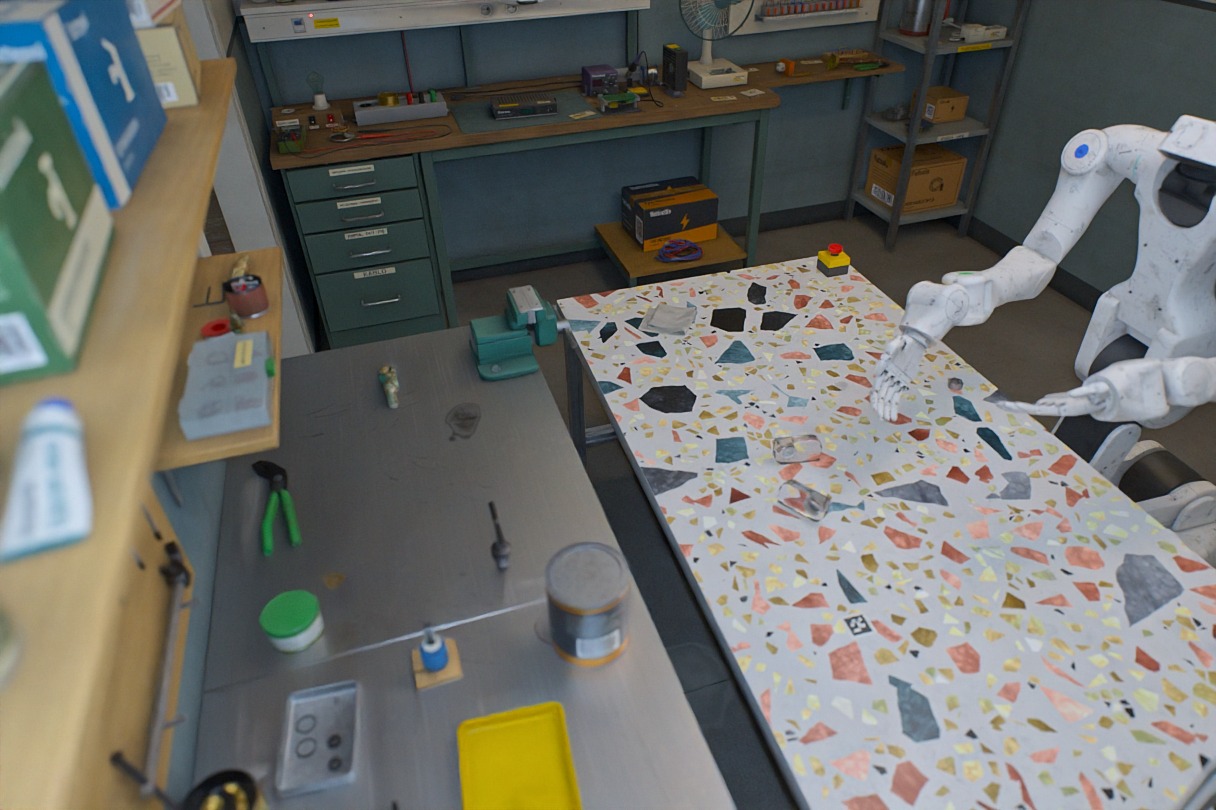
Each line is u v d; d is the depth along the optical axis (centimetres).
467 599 115.6
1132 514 153.9
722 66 327.1
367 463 140.2
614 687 103.6
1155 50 297.2
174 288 68.3
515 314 156.9
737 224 411.0
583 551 105.9
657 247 355.2
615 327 212.5
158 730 81.0
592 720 100.0
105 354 60.1
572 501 131.5
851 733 118.9
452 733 99.0
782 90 376.2
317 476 137.7
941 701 122.8
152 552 93.8
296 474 138.2
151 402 55.2
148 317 64.4
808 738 118.3
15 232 53.4
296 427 148.8
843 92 386.9
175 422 108.5
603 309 220.2
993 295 157.1
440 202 355.0
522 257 375.9
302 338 285.2
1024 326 339.2
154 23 105.3
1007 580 141.5
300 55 305.2
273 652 109.0
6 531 44.9
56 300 57.6
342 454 142.3
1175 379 133.3
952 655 129.3
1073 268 351.3
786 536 150.8
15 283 53.5
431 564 121.1
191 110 109.0
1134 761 114.9
